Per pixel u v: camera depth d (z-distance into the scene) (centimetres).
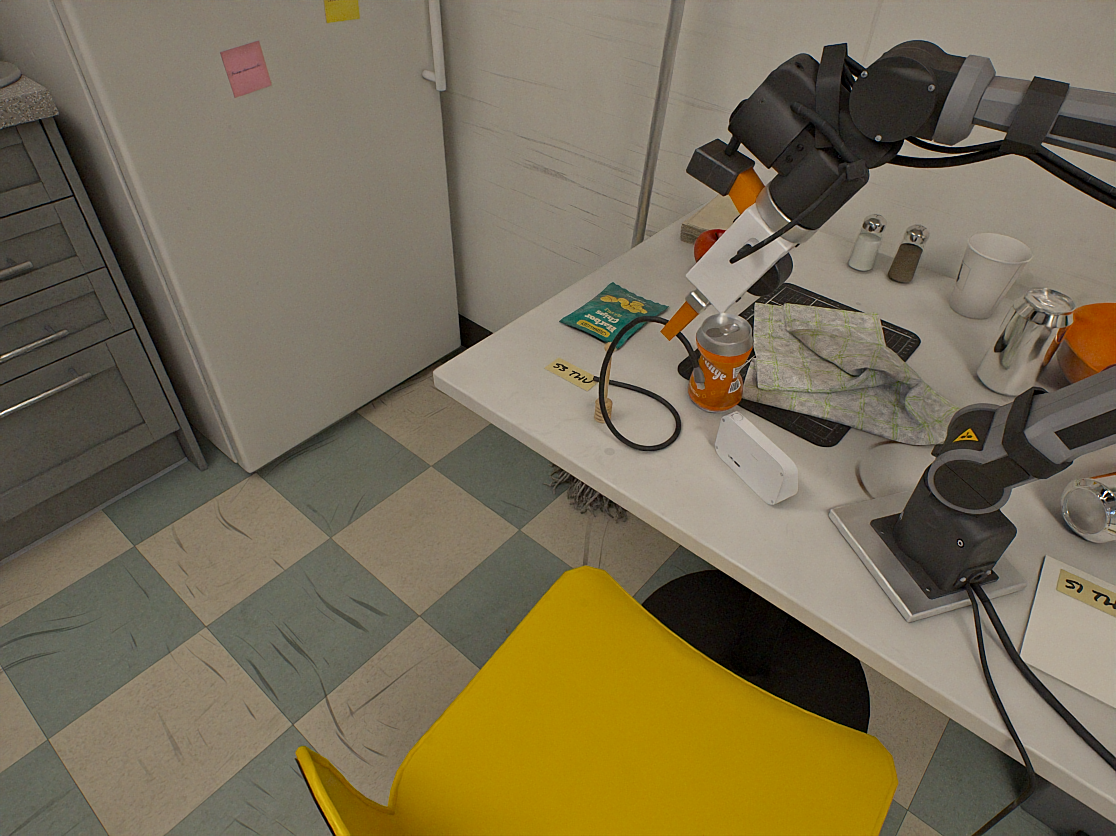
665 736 86.4
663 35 125.5
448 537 163.9
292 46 131.4
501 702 87.5
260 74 129.2
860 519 73.0
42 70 123.6
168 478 175.1
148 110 118.0
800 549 71.5
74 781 123.4
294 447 184.0
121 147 118.0
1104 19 86.9
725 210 119.5
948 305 105.2
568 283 174.0
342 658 141.3
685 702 89.4
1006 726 58.7
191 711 132.8
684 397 88.4
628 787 82.3
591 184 153.4
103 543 160.3
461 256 197.2
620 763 84.1
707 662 94.5
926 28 99.3
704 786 82.2
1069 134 44.8
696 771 83.5
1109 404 51.7
